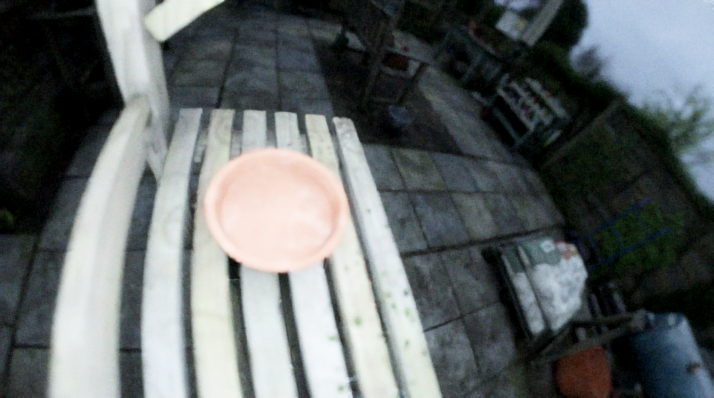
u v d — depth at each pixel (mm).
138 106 178
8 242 632
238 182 248
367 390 186
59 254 754
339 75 2443
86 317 95
